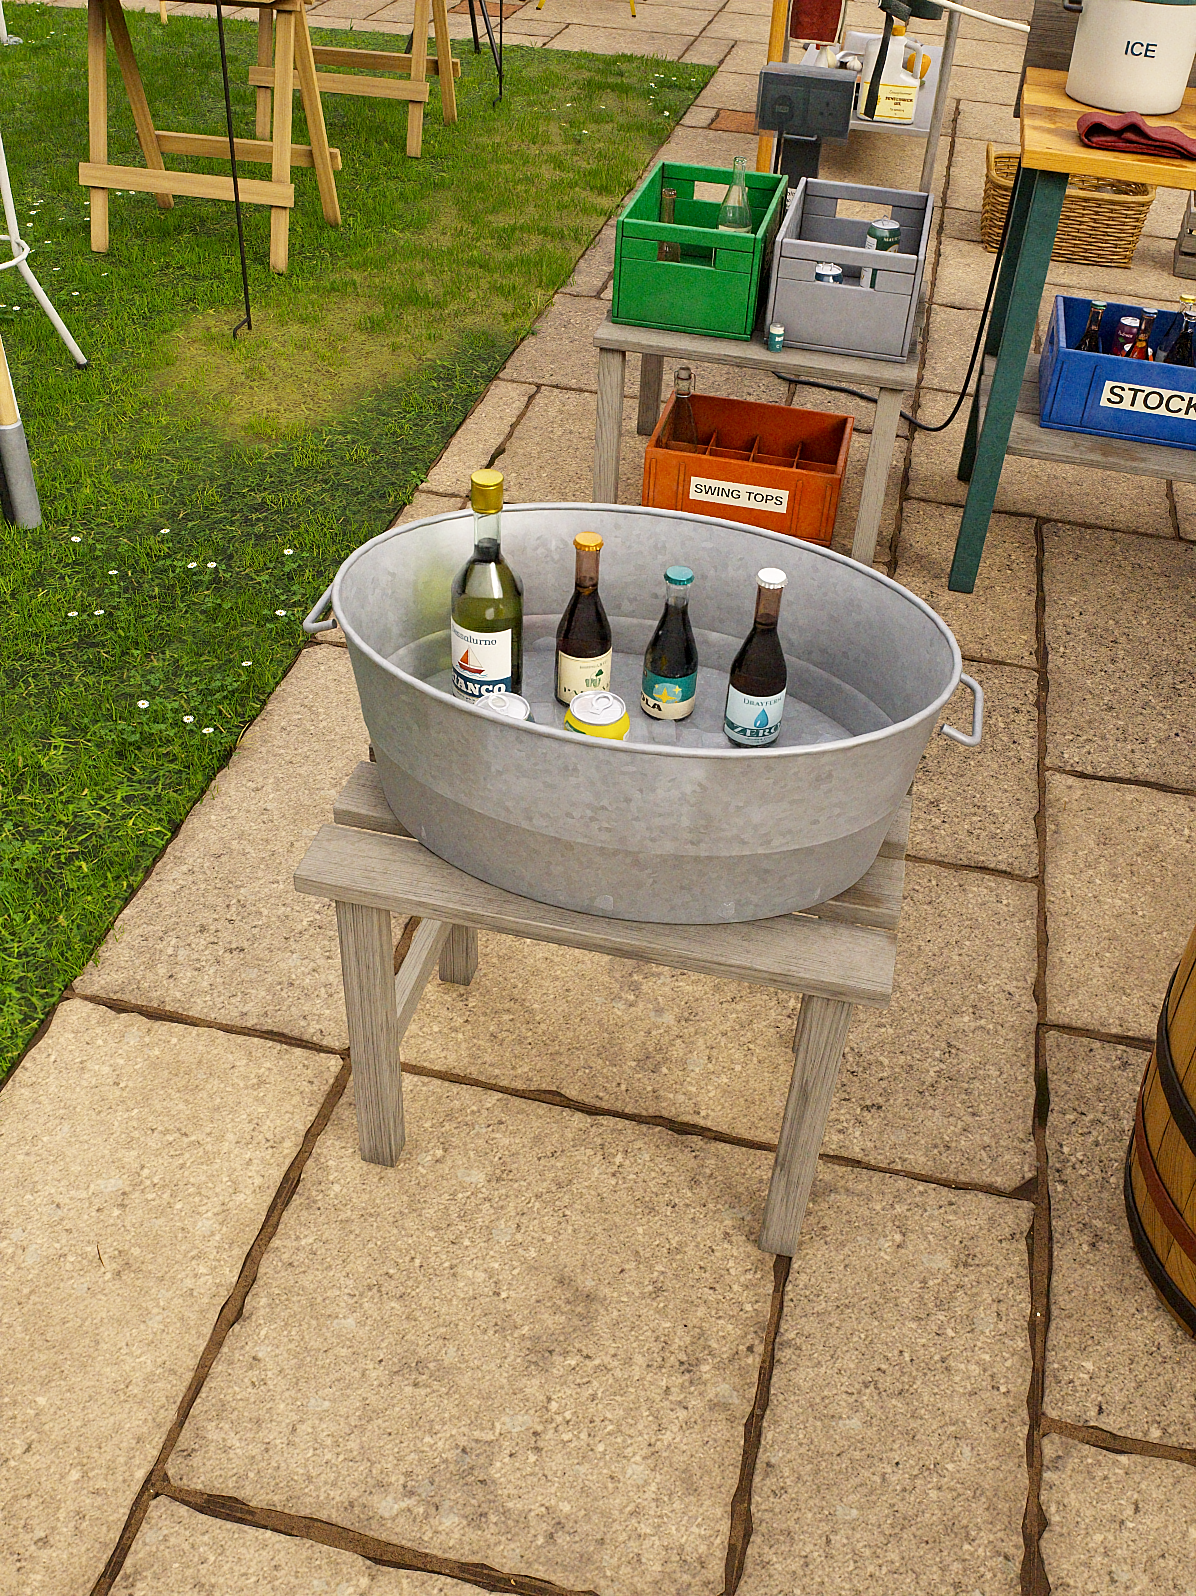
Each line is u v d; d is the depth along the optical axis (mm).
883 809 1406
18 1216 1719
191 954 2060
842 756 1297
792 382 3639
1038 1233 1766
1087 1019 2040
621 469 3237
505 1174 1800
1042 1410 1590
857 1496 1508
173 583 2795
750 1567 1448
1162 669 2728
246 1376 1580
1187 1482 1529
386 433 3317
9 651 2567
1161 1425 1578
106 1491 1473
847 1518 1489
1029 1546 1476
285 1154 1807
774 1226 1692
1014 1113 1907
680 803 1312
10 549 2849
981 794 2414
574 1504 1490
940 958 2120
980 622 2821
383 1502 1482
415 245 4266
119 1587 1401
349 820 1557
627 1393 1587
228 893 2157
